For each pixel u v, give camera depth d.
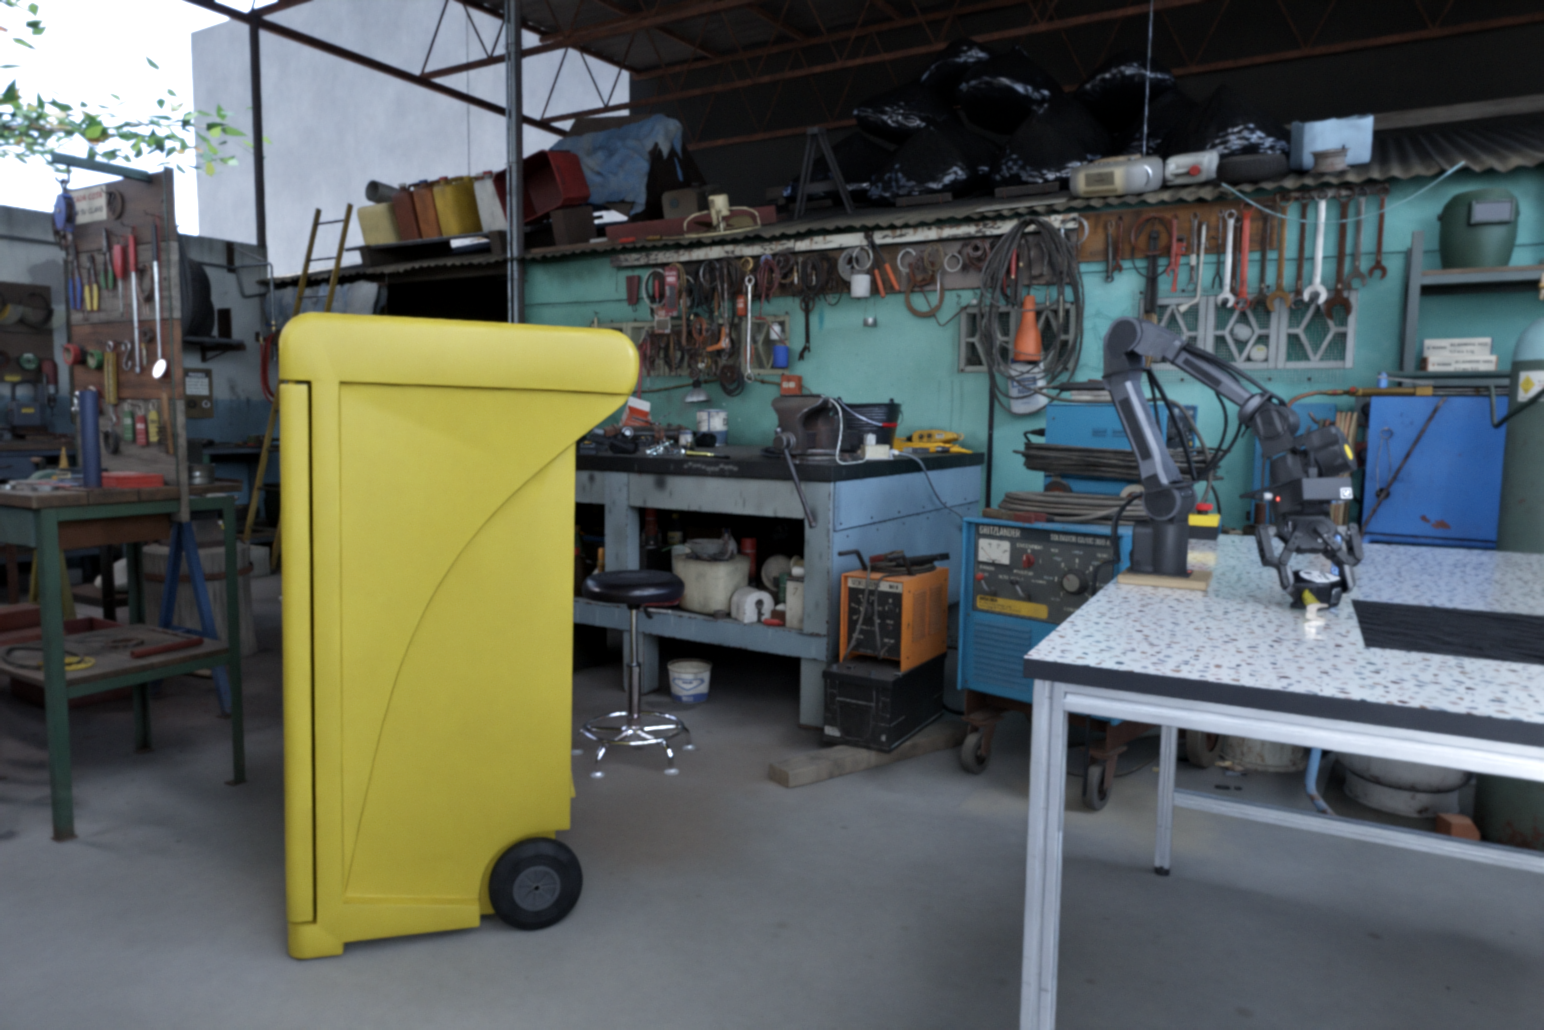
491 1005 1.876
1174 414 1.686
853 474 3.536
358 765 2.017
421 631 2.046
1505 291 3.719
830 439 3.593
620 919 2.200
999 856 2.539
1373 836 2.221
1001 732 3.536
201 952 2.045
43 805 2.785
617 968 2.006
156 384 2.775
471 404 2.015
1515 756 0.931
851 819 2.759
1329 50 7.745
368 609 1.994
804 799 2.898
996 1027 1.828
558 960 2.032
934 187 5.764
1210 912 2.264
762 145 10.521
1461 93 7.442
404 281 6.958
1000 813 2.814
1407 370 3.567
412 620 2.021
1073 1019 1.855
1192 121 5.247
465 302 9.282
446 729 2.080
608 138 7.222
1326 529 1.449
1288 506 1.467
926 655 3.368
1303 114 7.974
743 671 4.327
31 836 2.584
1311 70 7.923
